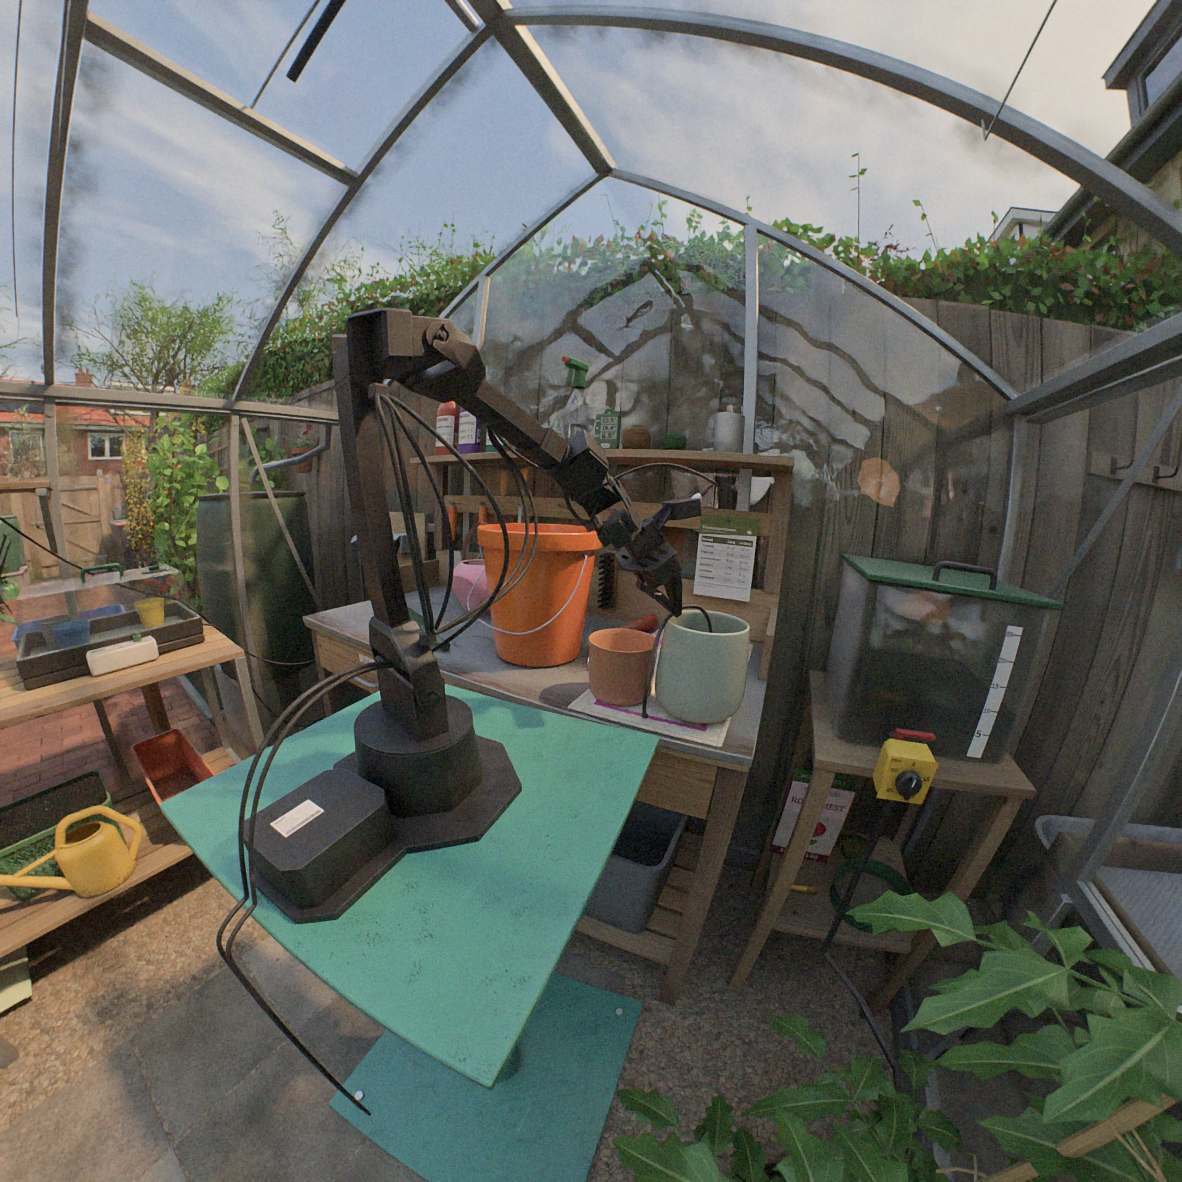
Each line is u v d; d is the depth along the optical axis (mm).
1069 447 677
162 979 519
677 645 604
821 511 1022
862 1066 265
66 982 405
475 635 994
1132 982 74
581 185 1025
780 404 997
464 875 288
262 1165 291
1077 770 756
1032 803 828
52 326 469
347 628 958
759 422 1031
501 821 358
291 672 1582
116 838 549
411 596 1319
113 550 4834
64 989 391
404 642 328
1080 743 749
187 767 974
